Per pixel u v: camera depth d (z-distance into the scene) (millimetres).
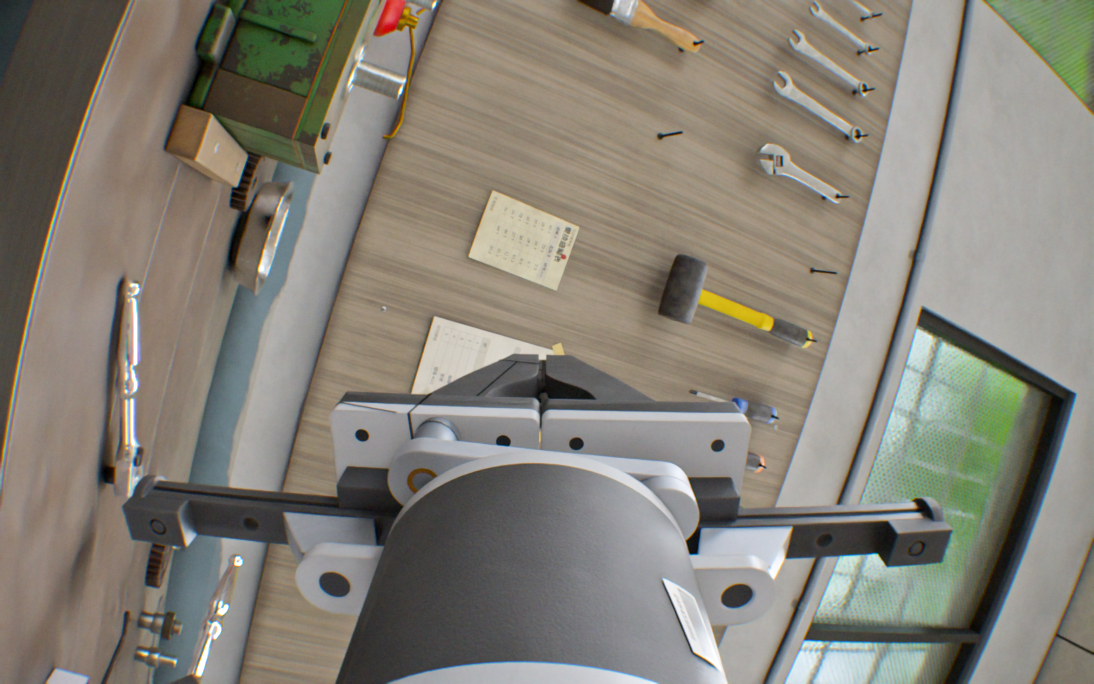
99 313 316
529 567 76
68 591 358
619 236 1017
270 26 356
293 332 910
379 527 124
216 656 924
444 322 941
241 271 707
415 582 78
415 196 910
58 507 314
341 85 409
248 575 928
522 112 943
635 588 76
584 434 128
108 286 319
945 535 119
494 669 60
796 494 1246
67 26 216
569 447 129
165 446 621
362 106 899
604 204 1002
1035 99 1378
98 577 435
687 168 1040
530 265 976
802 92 1054
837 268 1167
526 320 986
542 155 961
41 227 224
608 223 1008
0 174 215
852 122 1141
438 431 121
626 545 85
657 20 947
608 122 987
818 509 128
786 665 1315
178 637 901
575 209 988
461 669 61
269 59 363
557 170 971
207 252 574
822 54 1102
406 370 938
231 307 857
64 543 335
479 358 969
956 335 1381
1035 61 1367
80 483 349
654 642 68
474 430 128
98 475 387
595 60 967
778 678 1314
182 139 345
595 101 976
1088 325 1568
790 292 1137
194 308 591
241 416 899
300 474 906
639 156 1010
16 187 218
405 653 66
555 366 190
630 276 1031
